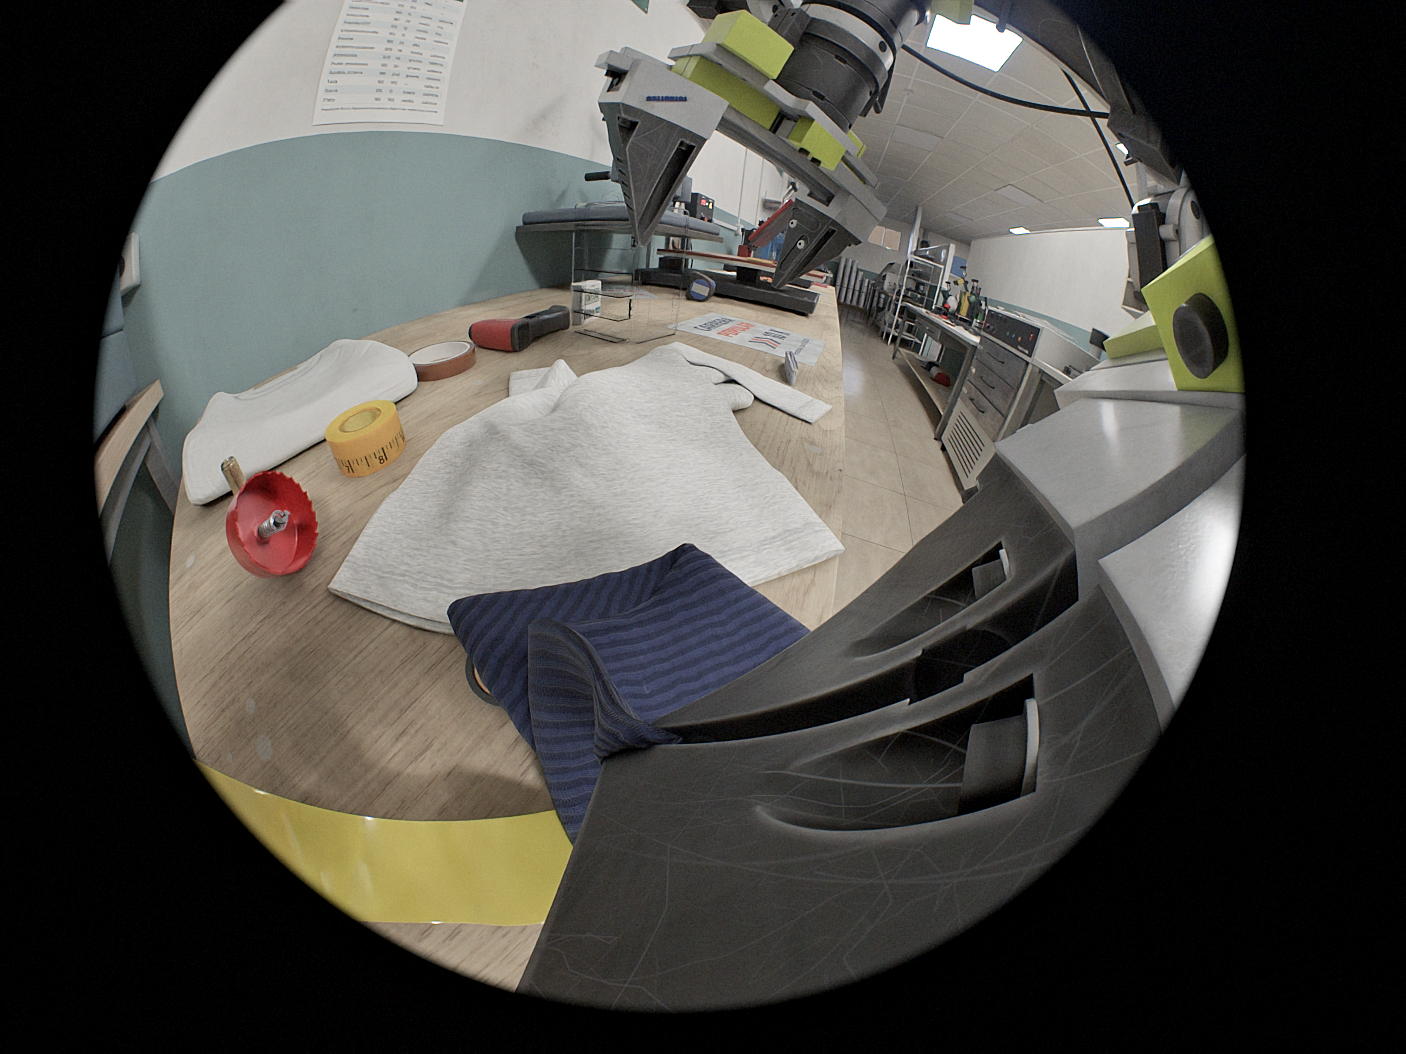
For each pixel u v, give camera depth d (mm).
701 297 848
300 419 186
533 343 460
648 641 124
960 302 2796
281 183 208
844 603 986
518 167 666
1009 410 1175
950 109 1507
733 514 201
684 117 100
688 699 105
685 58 90
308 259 328
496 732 87
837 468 260
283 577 103
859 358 3721
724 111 101
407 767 61
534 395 257
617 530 182
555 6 412
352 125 267
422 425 256
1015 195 2338
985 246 2468
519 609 119
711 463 244
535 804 66
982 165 2185
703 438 268
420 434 244
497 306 685
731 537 185
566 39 522
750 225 2659
